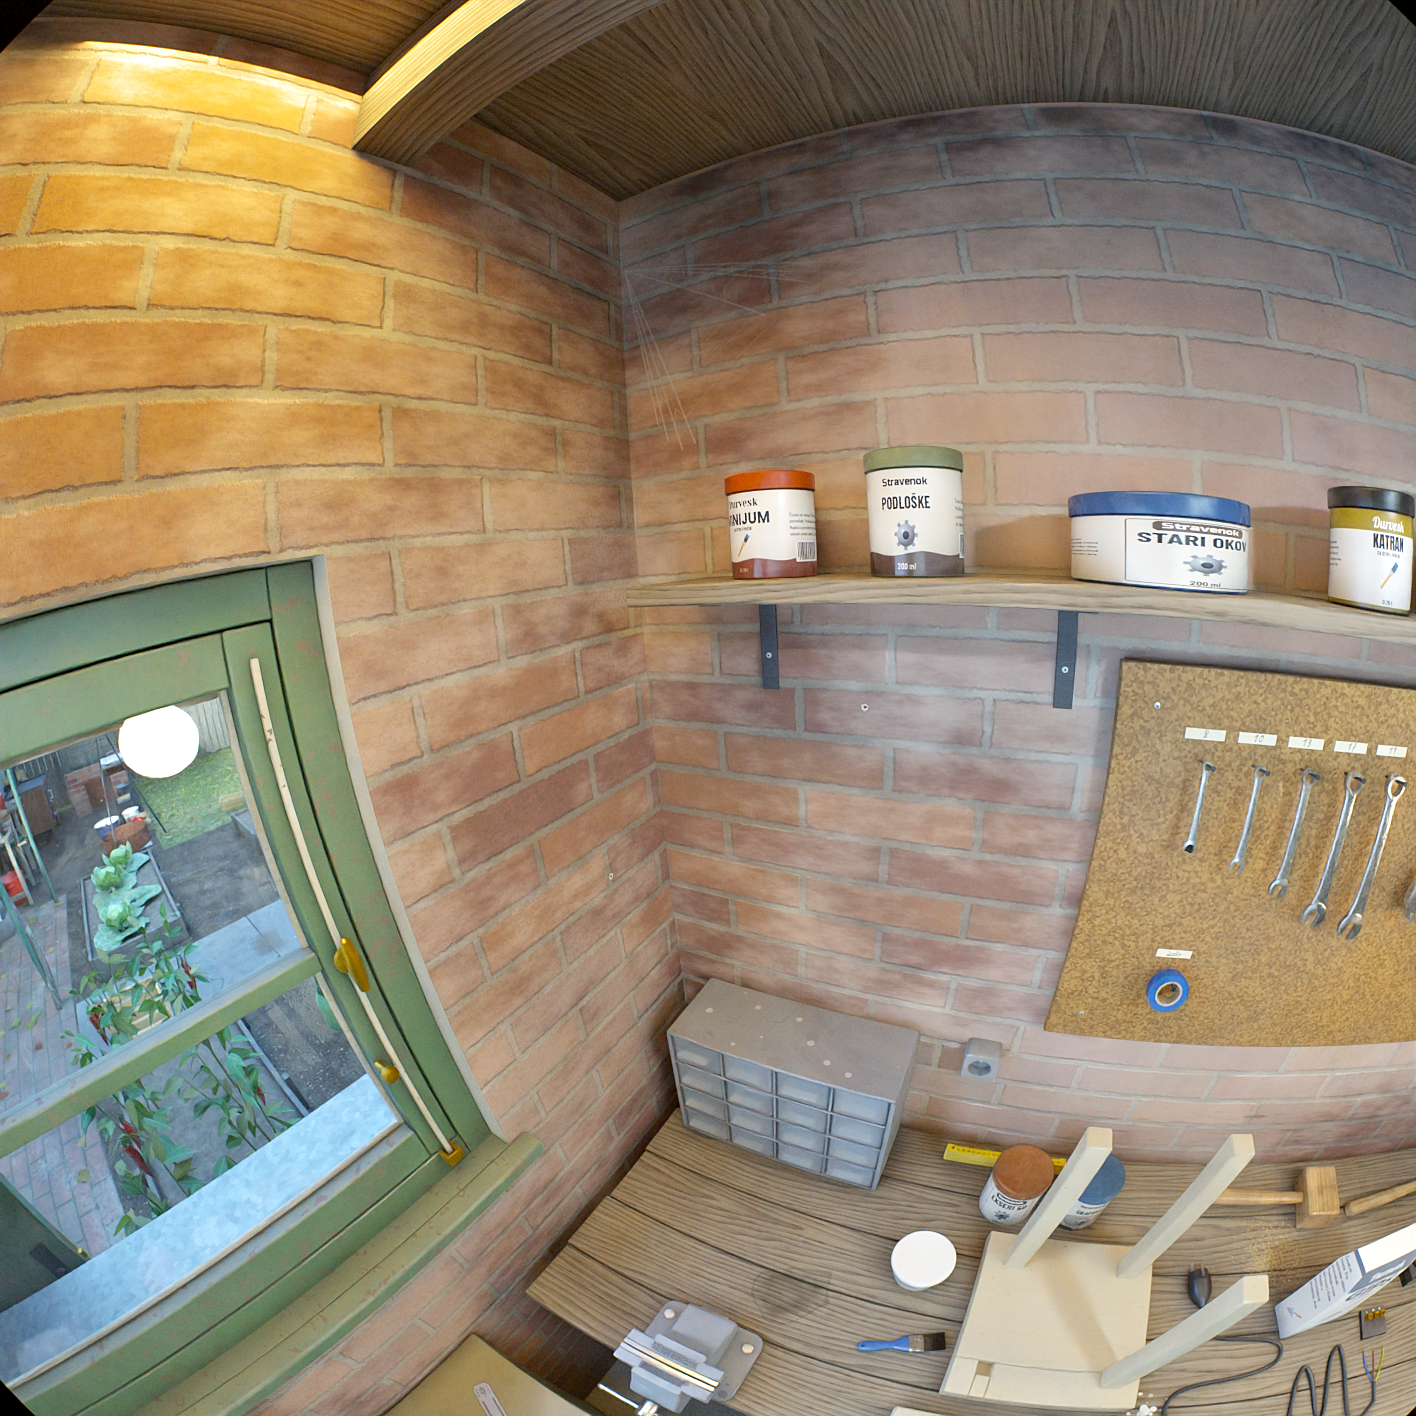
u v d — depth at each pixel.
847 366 0.639
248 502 0.361
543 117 0.452
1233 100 0.219
